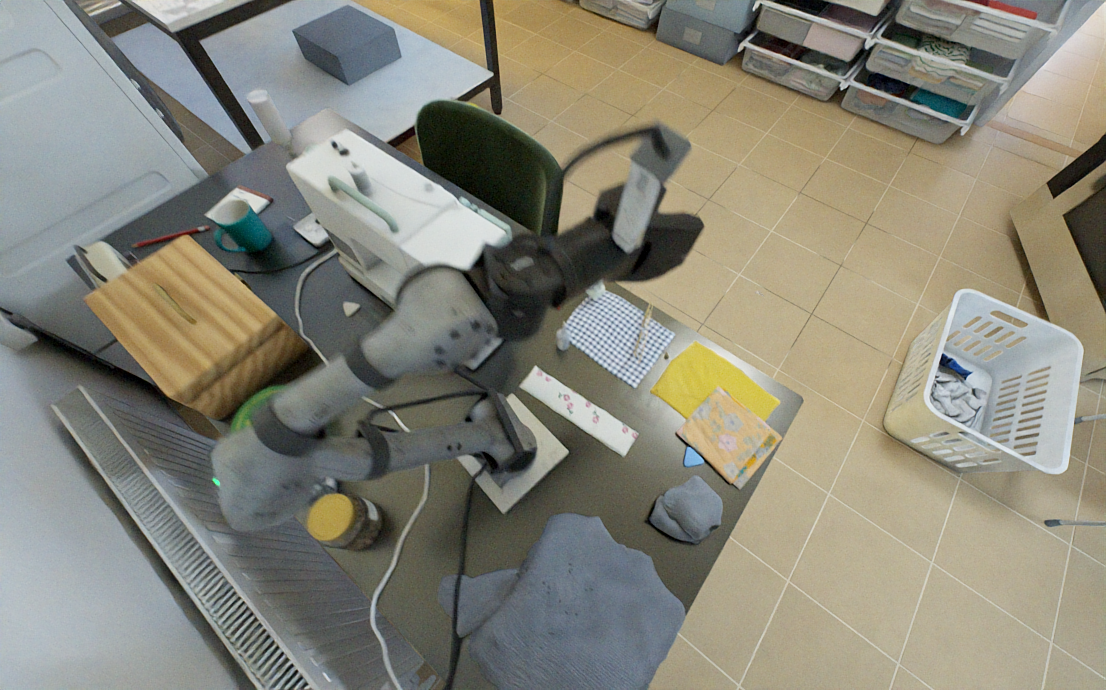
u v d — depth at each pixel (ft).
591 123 7.848
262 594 2.521
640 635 1.975
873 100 7.529
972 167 7.281
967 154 7.442
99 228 3.679
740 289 6.052
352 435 2.612
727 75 8.590
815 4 7.925
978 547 4.463
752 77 8.557
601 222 1.444
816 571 4.355
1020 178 7.151
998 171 7.234
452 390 2.755
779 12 7.505
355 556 2.293
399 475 2.498
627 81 8.490
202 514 2.750
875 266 6.251
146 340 2.460
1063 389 4.445
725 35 8.318
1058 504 4.667
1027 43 6.375
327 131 4.014
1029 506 4.658
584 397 2.733
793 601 4.230
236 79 7.178
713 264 6.268
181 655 2.160
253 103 3.283
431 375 2.806
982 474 4.822
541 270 1.197
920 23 6.616
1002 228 6.611
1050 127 7.801
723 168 7.266
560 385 2.766
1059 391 4.470
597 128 7.779
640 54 8.958
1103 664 3.988
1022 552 4.440
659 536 2.342
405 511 2.403
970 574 4.343
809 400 5.247
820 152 7.464
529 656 1.898
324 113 4.146
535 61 8.828
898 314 5.851
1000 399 5.058
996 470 4.405
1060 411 4.326
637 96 8.250
